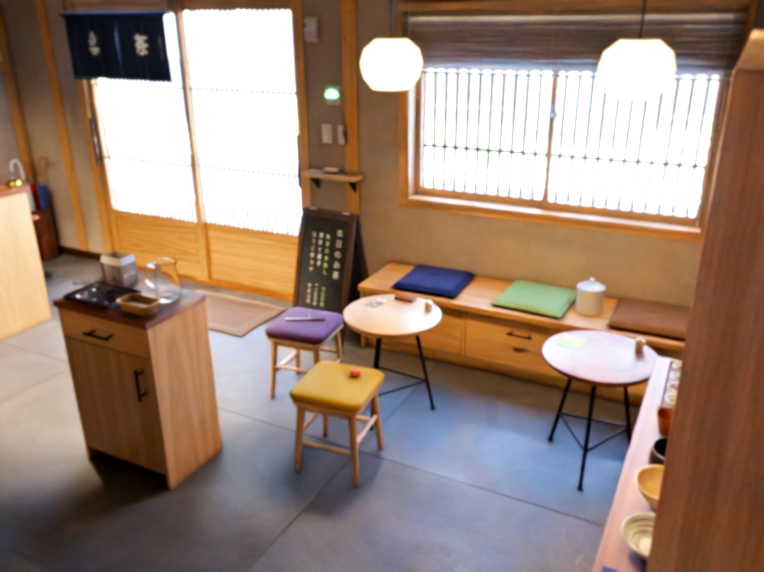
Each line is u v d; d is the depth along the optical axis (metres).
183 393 2.919
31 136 5.658
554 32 3.471
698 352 0.592
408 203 4.224
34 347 4.258
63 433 3.368
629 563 1.522
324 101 4.266
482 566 2.528
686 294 3.639
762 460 0.598
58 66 5.241
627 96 2.444
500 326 3.736
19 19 5.266
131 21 4.671
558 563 2.539
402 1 3.816
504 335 3.743
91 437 3.103
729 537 0.636
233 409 3.559
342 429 3.377
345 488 2.953
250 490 2.946
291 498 2.894
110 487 2.975
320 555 2.586
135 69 4.808
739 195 0.537
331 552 2.600
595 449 3.205
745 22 3.075
